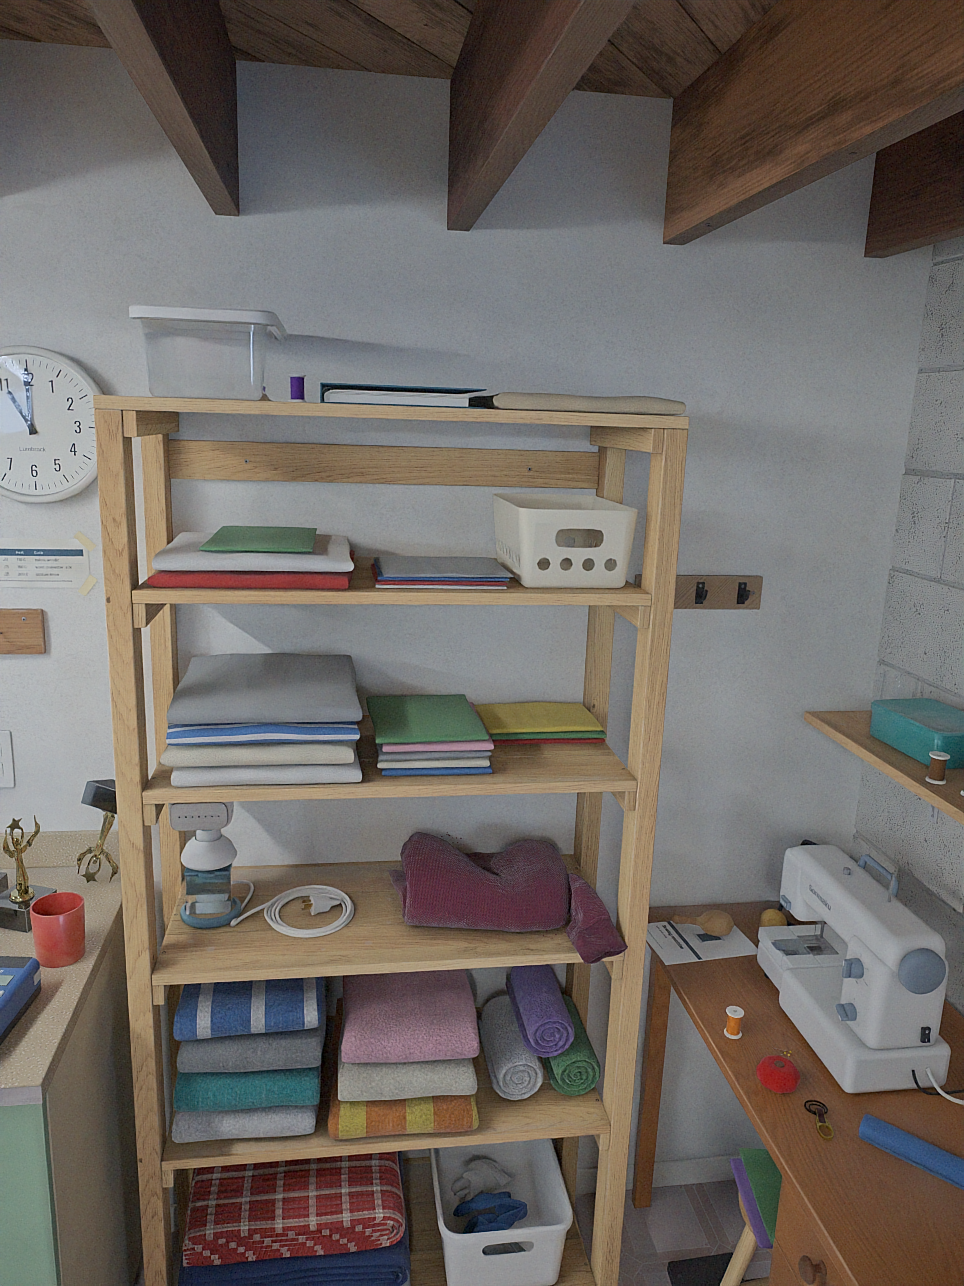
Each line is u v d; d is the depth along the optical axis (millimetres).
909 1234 1243
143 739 1475
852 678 2019
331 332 1702
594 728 1740
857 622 1990
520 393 1405
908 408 1897
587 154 1696
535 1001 1800
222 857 1664
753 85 1367
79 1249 1466
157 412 1491
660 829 2035
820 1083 1524
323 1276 1687
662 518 1478
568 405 1414
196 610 1782
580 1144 2197
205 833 1671
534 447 1804
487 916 1656
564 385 1785
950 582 1783
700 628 1941
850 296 1826
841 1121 1442
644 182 1721
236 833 1896
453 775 1573
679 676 1959
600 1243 1807
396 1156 1849
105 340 1650
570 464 1801
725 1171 2268
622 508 1599
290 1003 1624
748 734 2014
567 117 1677
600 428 1735
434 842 1752
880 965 1448
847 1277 1187
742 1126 2254
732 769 2027
